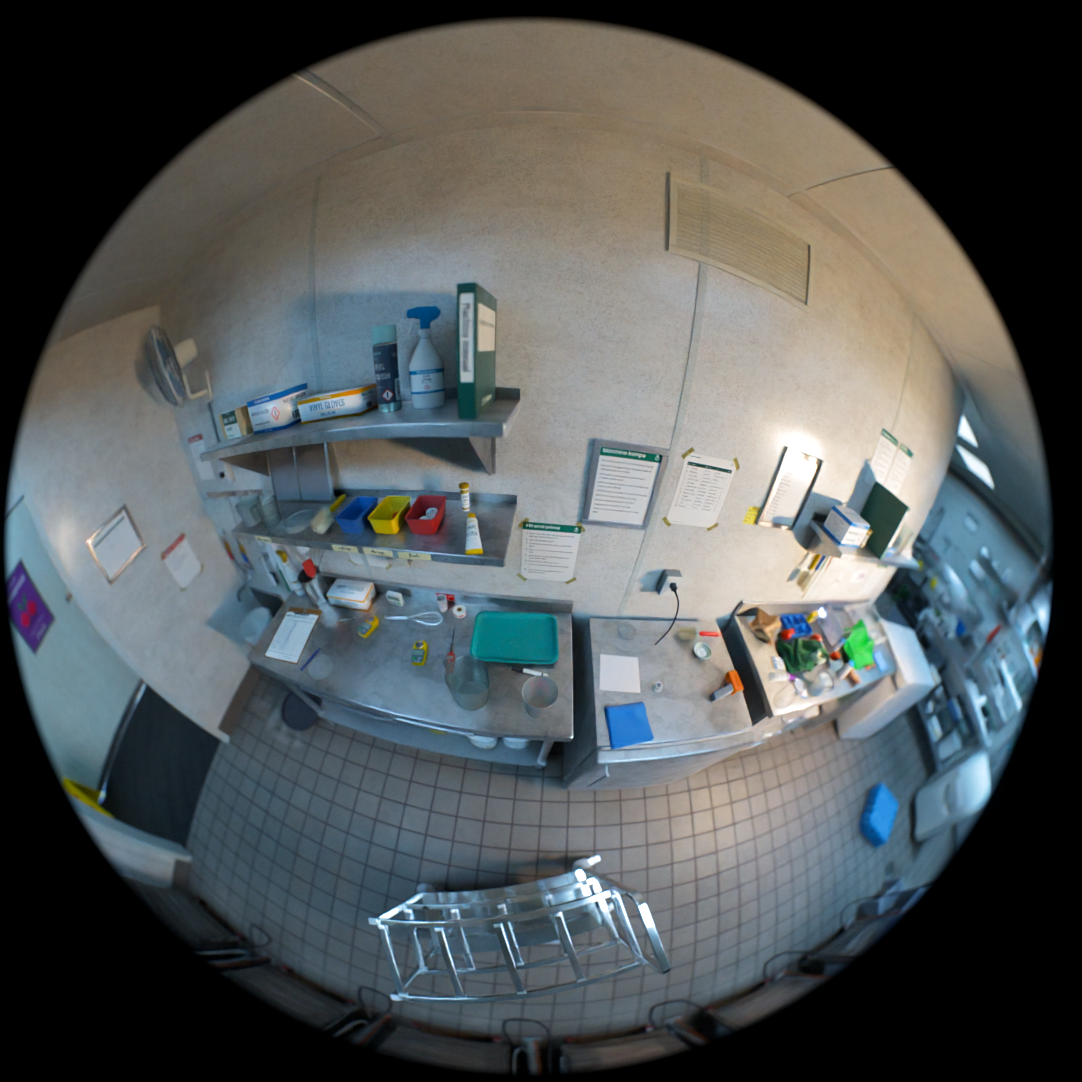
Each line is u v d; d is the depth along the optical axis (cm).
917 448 54.8
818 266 33.9
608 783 112.4
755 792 112.7
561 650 115.8
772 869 63.1
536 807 124.9
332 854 80.2
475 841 106.2
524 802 127.2
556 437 87.5
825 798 87.0
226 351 62.1
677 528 103.6
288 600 122.8
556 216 46.0
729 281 49.6
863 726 103.7
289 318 60.3
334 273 53.4
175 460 83.9
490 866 94.7
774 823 89.9
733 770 129.7
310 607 121.5
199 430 82.7
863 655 94.3
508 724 90.2
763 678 99.1
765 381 66.0
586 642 128.8
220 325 53.8
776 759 127.1
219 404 76.3
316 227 40.4
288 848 71.6
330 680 94.1
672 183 32.4
